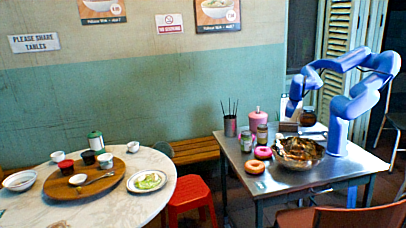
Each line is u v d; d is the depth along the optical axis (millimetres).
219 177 2656
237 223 2079
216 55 2250
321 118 2703
